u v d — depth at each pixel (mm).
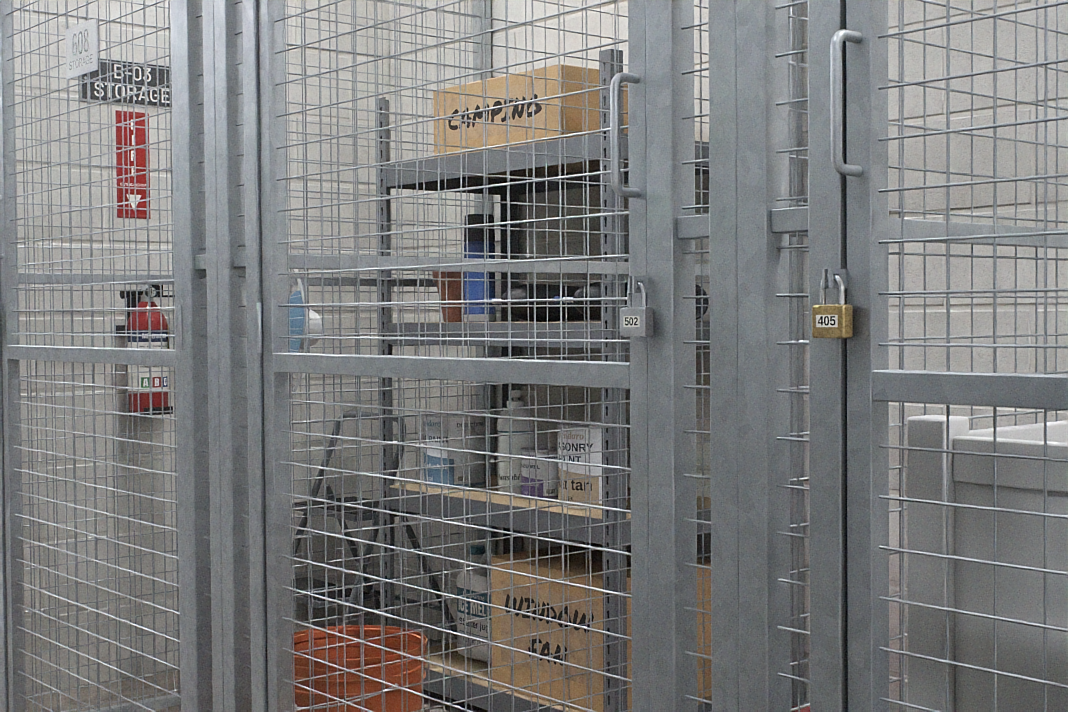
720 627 1546
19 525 3170
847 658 1432
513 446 3630
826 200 1424
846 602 1430
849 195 1409
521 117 3423
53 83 3882
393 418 4167
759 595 1503
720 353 1537
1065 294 2835
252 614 2328
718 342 1539
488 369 1851
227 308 2368
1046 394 1253
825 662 1439
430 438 3799
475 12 4169
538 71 3373
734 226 1518
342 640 3008
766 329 1490
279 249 2276
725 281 1529
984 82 2961
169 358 2545
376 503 4256
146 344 3936
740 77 1506
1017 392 1275
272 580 2286
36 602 3873
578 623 3296
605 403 2945
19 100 3823
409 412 4554
